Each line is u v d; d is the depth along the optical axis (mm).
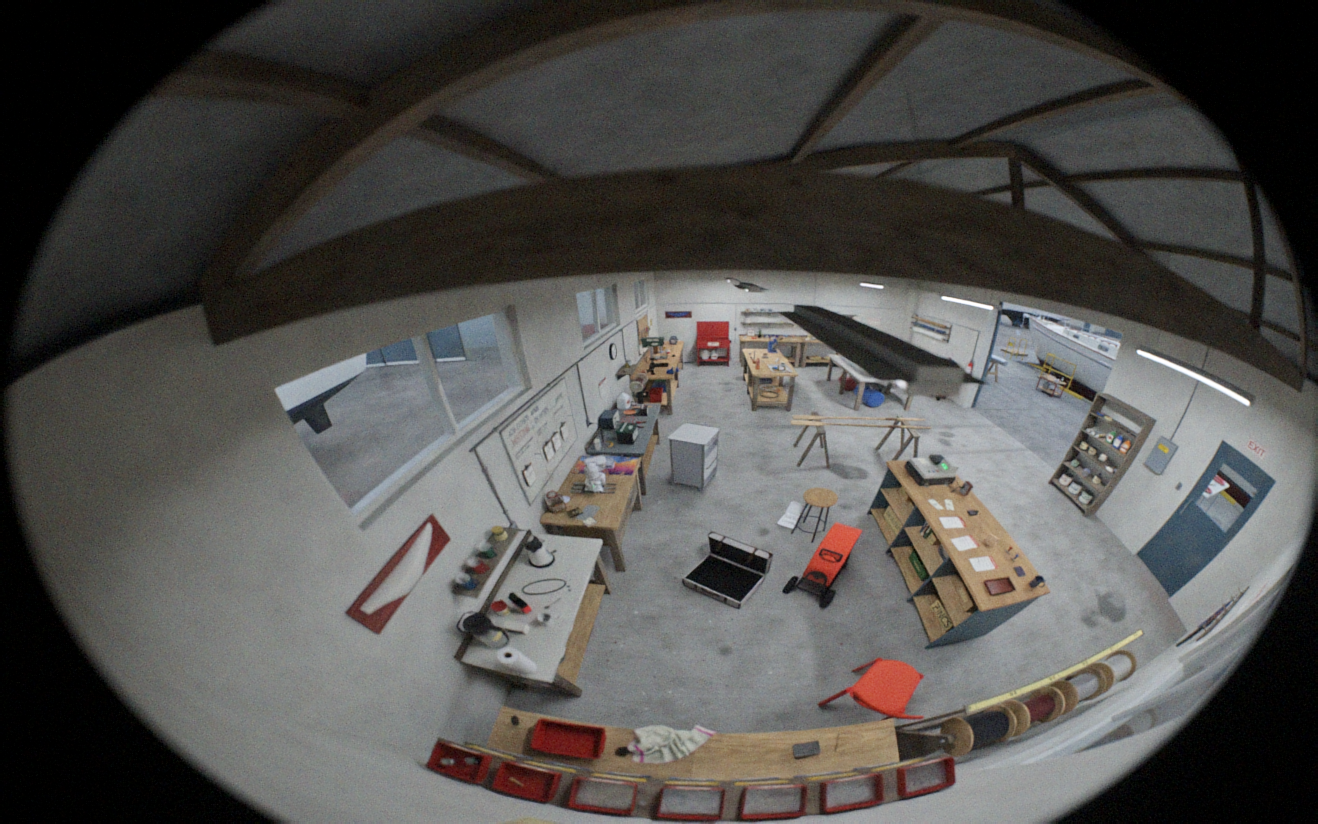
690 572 2904
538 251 408
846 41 340
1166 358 1118
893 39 280
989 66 301
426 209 377
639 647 2253
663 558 3240
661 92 598
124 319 259
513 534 2044
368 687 784
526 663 1347
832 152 1391
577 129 725
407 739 758
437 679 1195
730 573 2995
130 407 290
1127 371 2358
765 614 2511
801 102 750
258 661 421
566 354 3363
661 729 1095
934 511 2439
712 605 2654
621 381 5600
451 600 1540
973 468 4209
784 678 1875
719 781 666
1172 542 1323
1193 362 1311
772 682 1854
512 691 1767
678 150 1110
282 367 804
